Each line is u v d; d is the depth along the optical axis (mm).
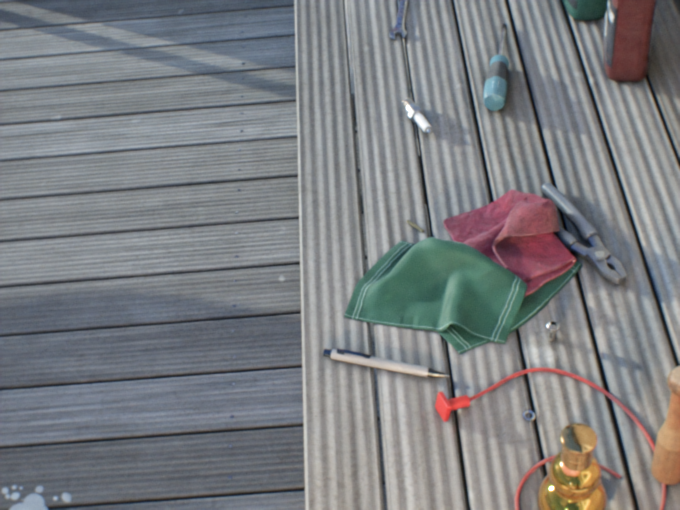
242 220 2721
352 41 1709
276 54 3180
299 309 2507
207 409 2334
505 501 1140
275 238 2668
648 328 1281
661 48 1640
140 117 3027
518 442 1188
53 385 2417
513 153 1505
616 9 1517
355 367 1274
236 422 2305
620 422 1196
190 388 2375
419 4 1764
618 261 1336
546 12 1724
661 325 1283
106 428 2319
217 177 2834
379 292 1335
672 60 1618
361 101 1606
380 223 1431
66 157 2933
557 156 1494
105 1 3434
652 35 1663
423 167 1503
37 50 3282
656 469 1131
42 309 2565
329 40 1715
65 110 3072
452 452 1185
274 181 2808
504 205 1421
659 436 1106
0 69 3230
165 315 2524
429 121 1564
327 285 1364
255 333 2467
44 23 3375
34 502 2208
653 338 1271
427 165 1501
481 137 1537
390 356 1281
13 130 3029
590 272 1347
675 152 1496
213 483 2208
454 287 1321
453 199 1452
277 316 2497
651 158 1478
